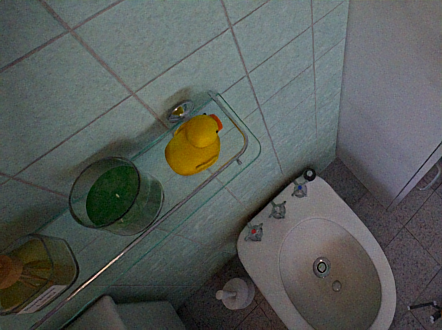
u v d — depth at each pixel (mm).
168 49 505
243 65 666
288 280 1312
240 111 773
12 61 362
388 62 825
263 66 720
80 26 390
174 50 514
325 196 1363
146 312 984
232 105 732
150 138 608
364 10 772
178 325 1107
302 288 1338
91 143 516
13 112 399
